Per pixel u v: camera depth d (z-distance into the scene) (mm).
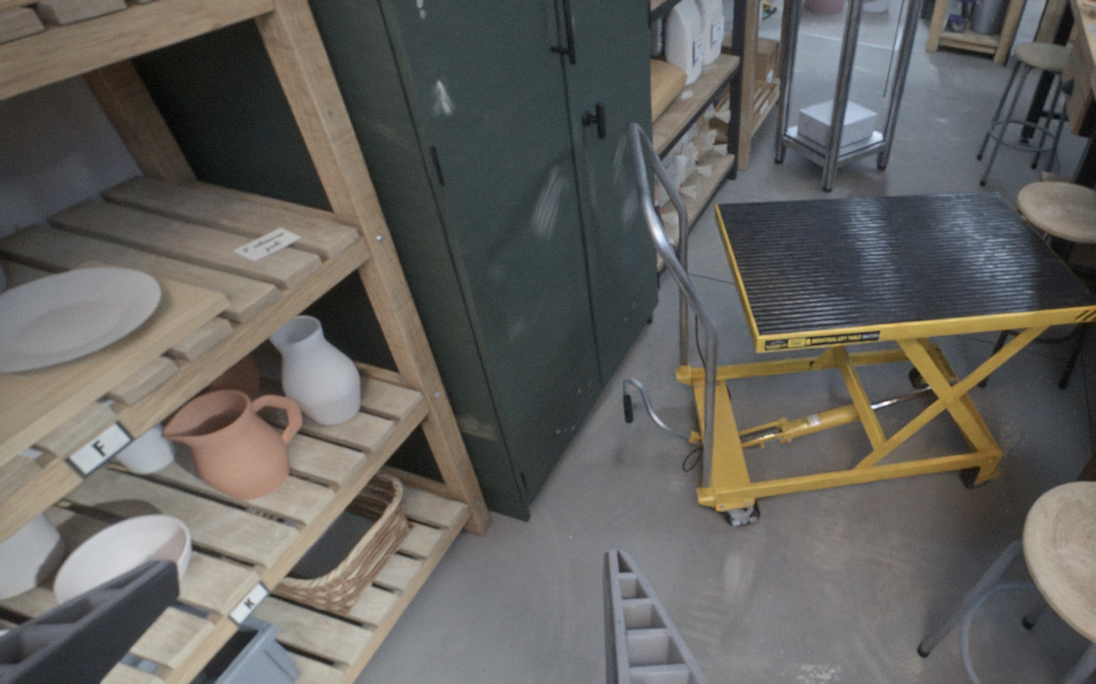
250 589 947
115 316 769
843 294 1298
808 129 2866
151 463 1040
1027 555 1004
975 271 1388
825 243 1423
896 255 1409
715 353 1225
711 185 2596
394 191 1018
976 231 1505
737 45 2502
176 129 1059
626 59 1478
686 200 2502
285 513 1016
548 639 1400
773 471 1765
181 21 692
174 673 862
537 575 1503
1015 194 2977
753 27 2535
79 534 967
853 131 2846
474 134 1030
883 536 1644
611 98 1453
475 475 1519
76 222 935
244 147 1044
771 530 1634
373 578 1295
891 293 1310
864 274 1350
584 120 1341
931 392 1759
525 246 1255
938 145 3286
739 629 1446
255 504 1024
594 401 1778
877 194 2883
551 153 1266
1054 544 1017
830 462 1801
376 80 895
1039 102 3231
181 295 815
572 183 1375
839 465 1795
